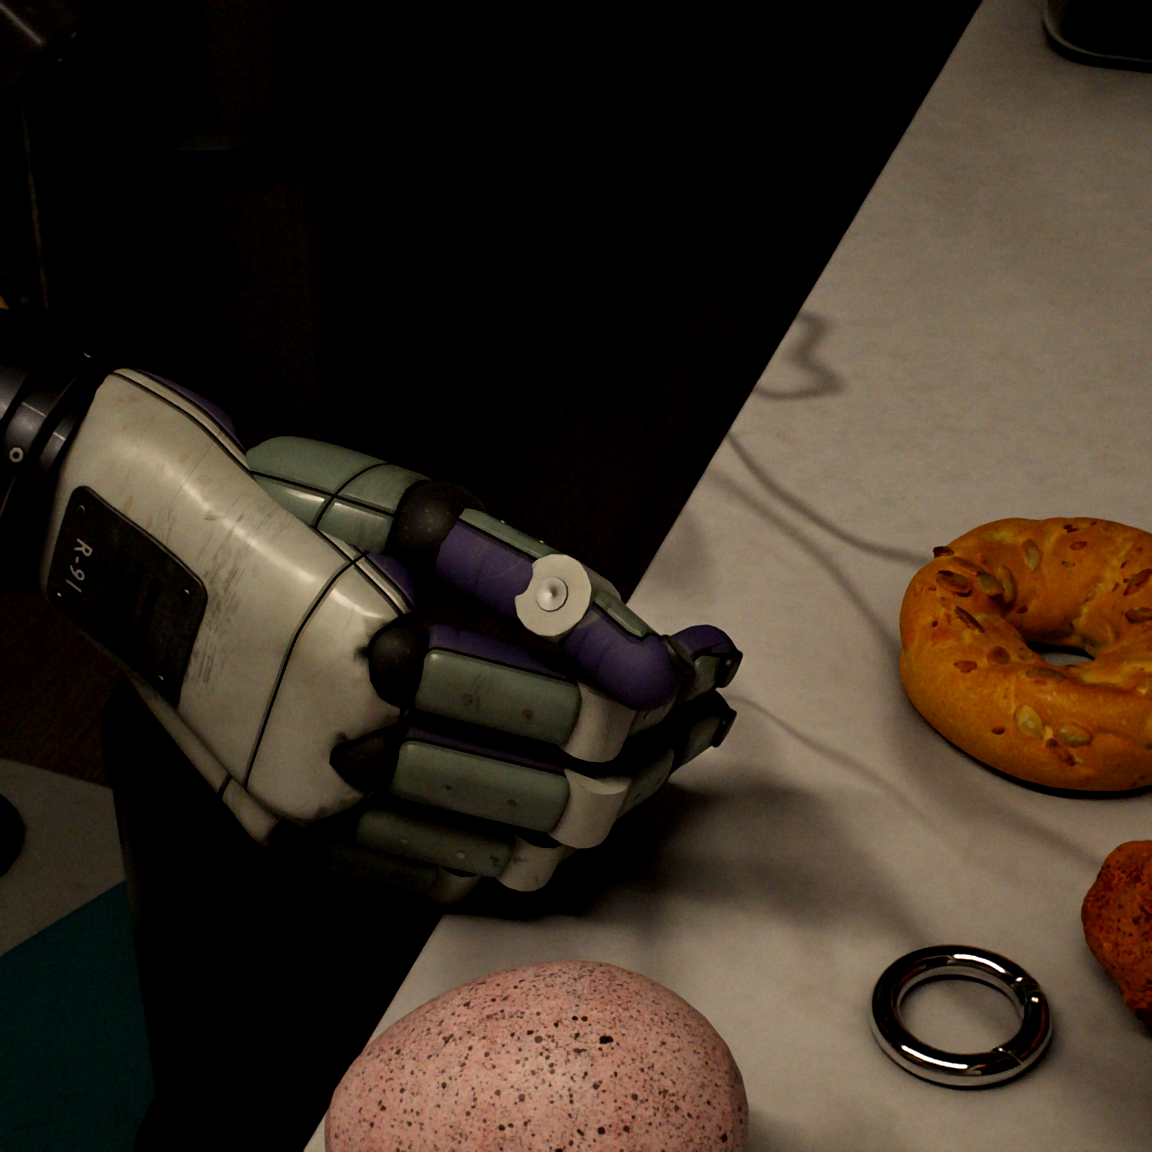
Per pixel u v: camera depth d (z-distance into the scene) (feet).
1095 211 2.726
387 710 1.699
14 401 1.793
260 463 1.762
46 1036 4.837
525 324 8.383
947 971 1.801
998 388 2.442
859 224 2.705
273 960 3.957
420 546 1.714
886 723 2.039
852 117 9.595
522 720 1.704
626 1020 1.516
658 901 1.875
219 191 3.272
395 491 1.731
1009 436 2.375
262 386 3.448
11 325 1.807
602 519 7.484
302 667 1.700
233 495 1.742
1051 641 2.100
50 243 1.829
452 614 7.116
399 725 1.721
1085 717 1.920
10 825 5.259
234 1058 4.096
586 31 10.222
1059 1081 1.732
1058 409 2.412
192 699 1.781
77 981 4.954
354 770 1.718
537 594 1.674
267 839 1.827
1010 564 2.075
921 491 2.302
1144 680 1.935
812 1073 1.739
